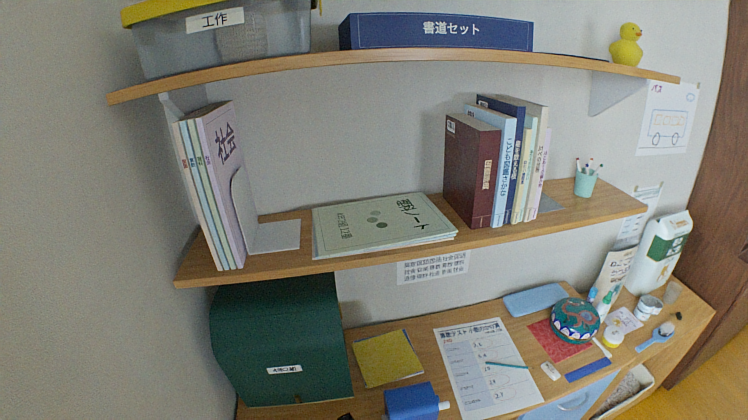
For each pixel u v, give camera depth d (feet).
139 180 1.405
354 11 1.677
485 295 3.033
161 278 1.513
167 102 1.256
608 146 2.470
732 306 2.435
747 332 3.795
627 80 1.779
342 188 2.210
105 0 1.005
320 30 1.698
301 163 2.070
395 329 2.809
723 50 2.171
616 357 2.172
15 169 0.612
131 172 1.332
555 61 1.332
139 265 1.318
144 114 1.471
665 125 2.488
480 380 2.236
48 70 0.731
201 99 1.644
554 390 2.040
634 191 2.812
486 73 1.991
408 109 2.027
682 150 2.711
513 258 2.863
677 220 2.764
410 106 2.020
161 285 1.499
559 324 2.389
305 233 1.933
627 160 2.597
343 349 1.841
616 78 1.876
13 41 0.541
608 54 2.043
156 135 1.610
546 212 2.001
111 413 0.847
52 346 0.669
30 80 0.649
